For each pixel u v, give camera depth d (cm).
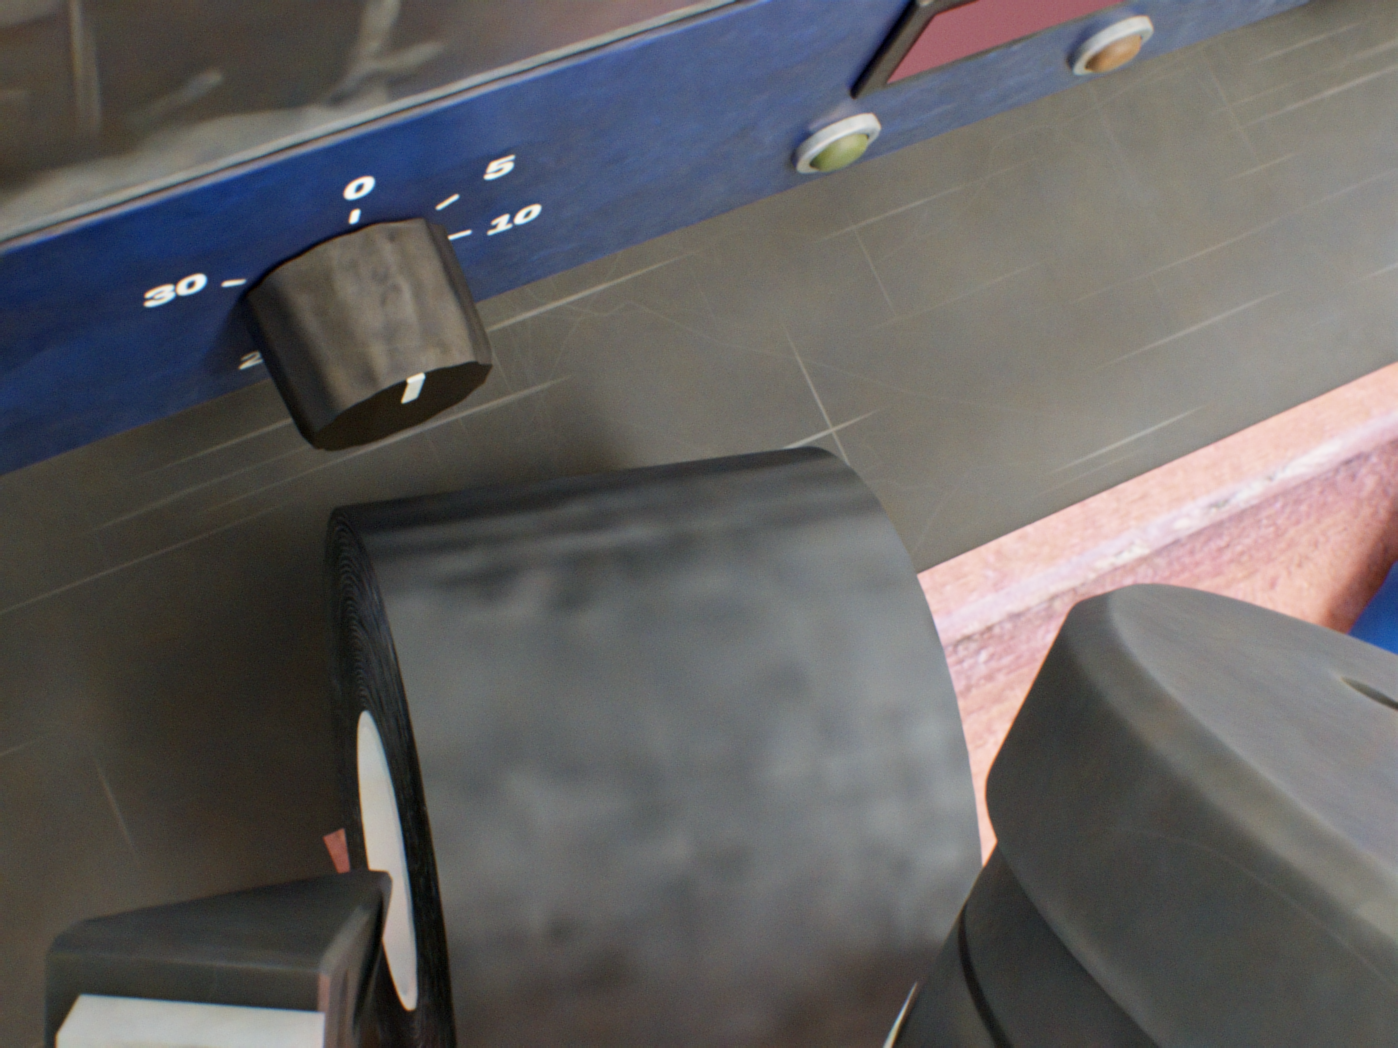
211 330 27.5
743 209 35.7
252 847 31.2
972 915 8.0
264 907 22.7
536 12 23.0
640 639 24.5
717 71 26.8
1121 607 8.1
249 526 32.3
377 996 30.1
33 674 31.0
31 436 28.3
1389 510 37.2
